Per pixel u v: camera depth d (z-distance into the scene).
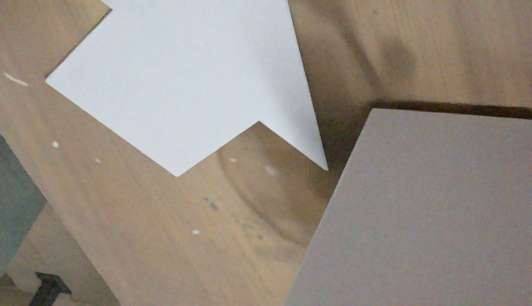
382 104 0.427
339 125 0.444
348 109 0.437
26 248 2.736
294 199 0.494
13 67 0.504
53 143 0.540
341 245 0.385
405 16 0.388
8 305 3.040
